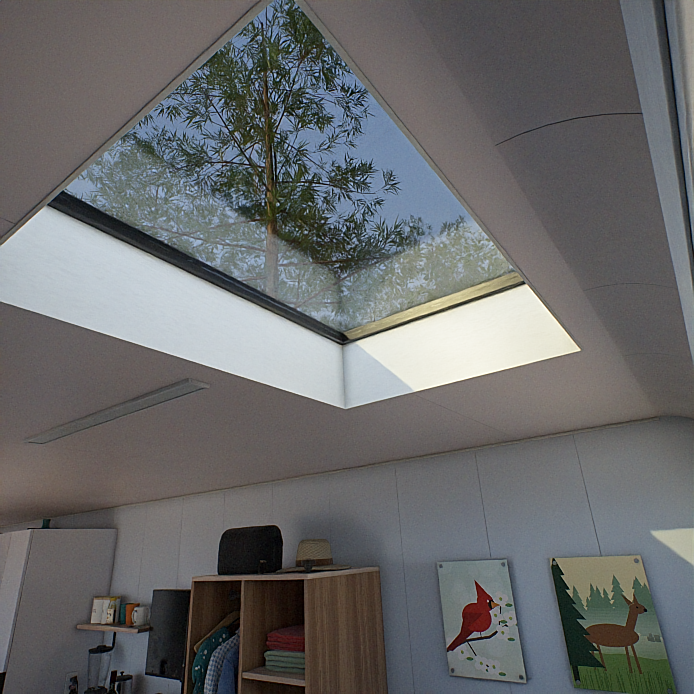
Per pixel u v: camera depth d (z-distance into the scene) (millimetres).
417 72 417
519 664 1729
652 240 616
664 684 1484
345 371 1439
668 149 253
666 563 1582
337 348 1452
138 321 920
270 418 1461
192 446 1772
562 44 379
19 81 406
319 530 2436
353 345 1450
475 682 1815
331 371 1394
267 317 1229
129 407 1255
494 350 1176
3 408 1234
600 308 868
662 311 833
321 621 1800
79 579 3193
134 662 2970
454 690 1850
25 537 3058
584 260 713
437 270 10777
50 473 2140
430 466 2178
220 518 2887
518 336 1150
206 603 2175
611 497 1727
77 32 371
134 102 430
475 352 1205
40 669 2892
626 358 1124
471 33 385
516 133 483
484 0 359
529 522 1864
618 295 814
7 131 452
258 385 1169
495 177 542
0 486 2408
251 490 2801
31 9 354
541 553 1809
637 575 1602
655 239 610
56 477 2246
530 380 1244
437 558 2037
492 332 1193
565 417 1649
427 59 406
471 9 366
